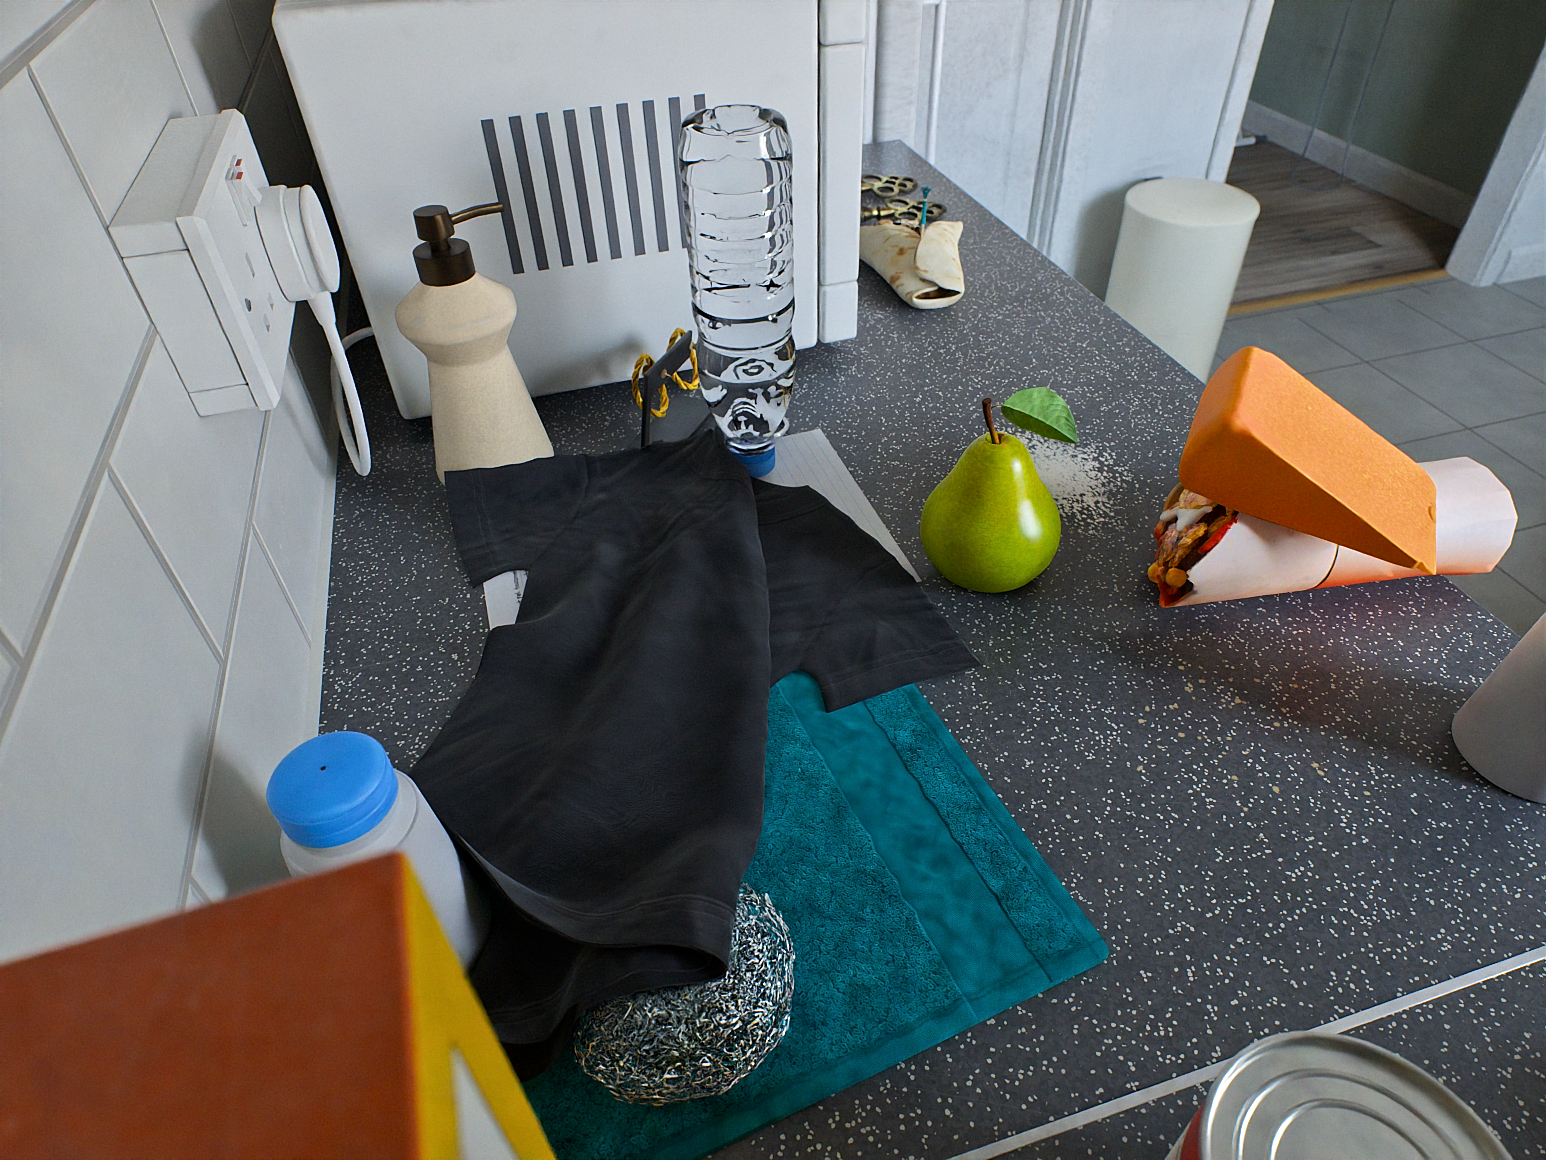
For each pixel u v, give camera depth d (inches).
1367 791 17.36
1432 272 112.94
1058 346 29.70
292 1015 3.60
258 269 17.48
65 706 10.62
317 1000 3.64
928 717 18.65
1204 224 79.07
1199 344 86.55
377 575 22.47
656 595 20.90
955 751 18.02
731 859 15.24
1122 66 81.96
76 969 3.76
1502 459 85.41
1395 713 18.67
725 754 17.51
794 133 24.76
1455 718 18.29
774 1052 14.05
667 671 19.24
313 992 3.67
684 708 18.57
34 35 13.55
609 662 19.78
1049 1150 13.17
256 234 17.89
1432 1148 9.33
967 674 19.70
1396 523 18.35
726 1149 13.28
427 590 22.03
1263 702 18.96
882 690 19.07
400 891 3.98
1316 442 18.74
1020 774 17.82
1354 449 19.23
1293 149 144.73
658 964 13.64
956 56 79.76
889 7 41.62
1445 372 96.58
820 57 23.99
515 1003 14.40
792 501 23.98
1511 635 20.13
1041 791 17.53
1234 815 17.05
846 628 20.46
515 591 21.88
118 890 10.88
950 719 18.83
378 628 21.14
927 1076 13.92
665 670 19.24
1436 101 122.34
